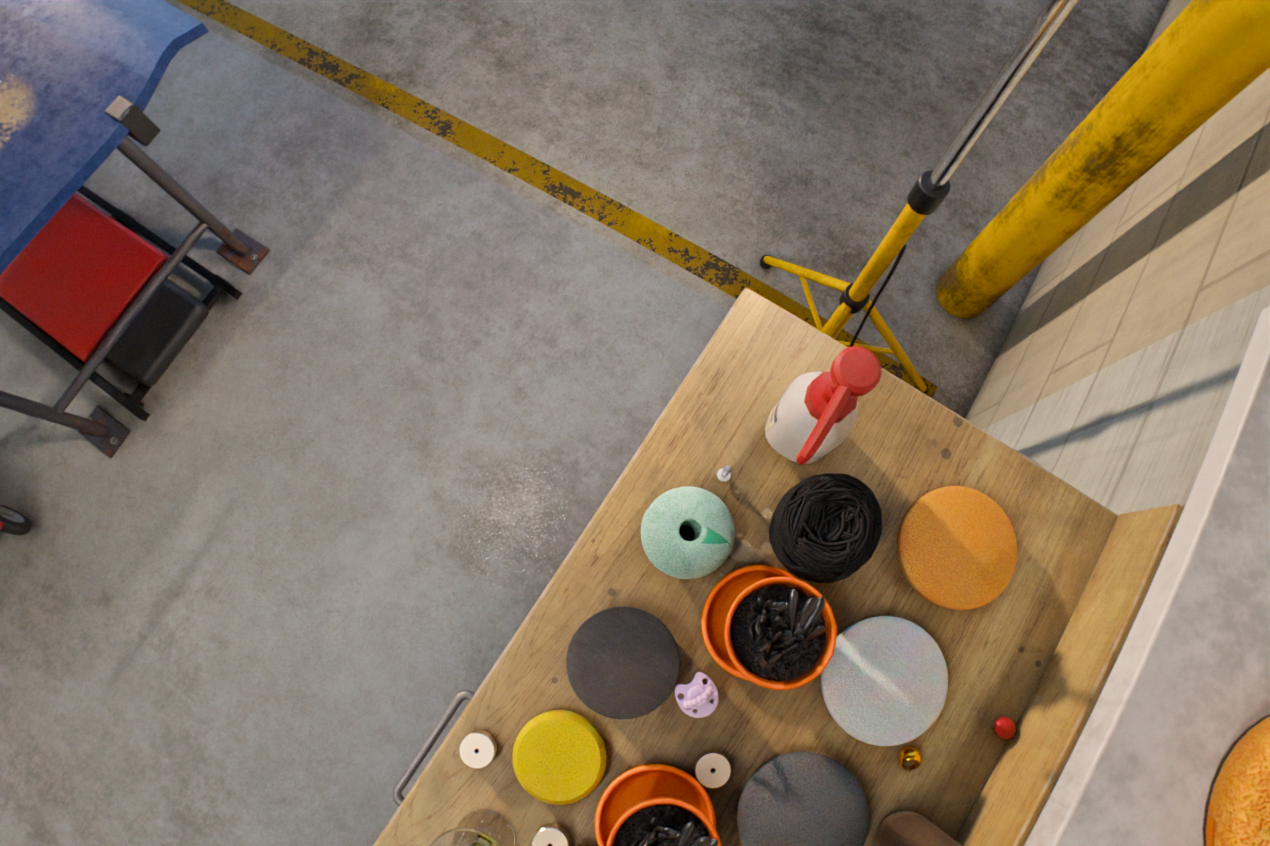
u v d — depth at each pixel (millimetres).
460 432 1739
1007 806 653
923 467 792
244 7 2072
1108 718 305
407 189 1898
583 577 772
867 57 1977
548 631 759
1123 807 291
